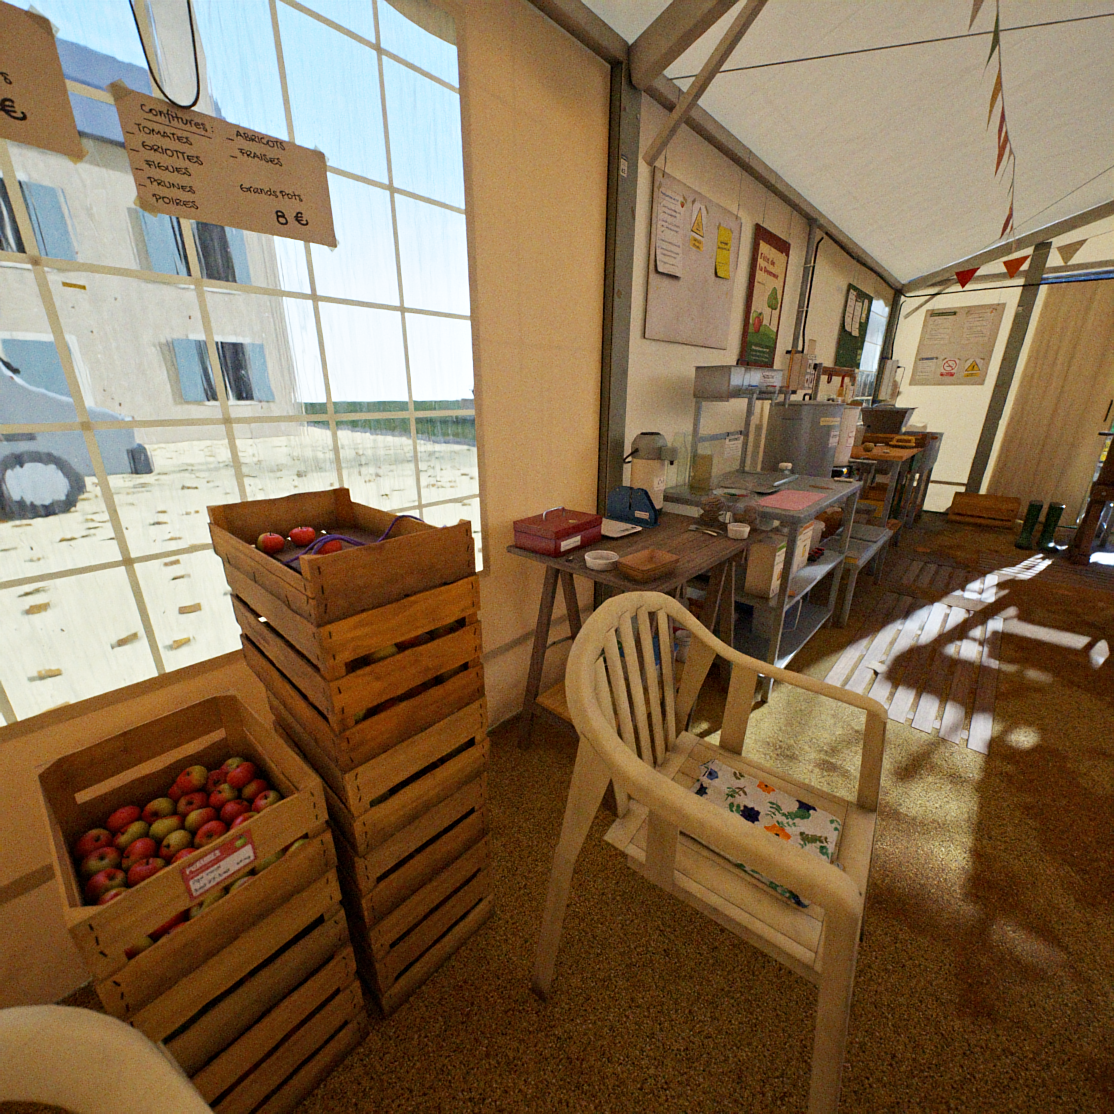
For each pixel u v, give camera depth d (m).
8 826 0.918
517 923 1.190
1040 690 2.123
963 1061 0.946
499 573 1.725
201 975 0.704
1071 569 3.573
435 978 1.079
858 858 0.895
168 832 0.860
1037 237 4.268
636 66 1.545
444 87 1.200
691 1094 0.901
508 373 1.557
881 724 0.956
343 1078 0.922
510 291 1.493
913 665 2.317
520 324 1.551
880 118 2.214
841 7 1.604
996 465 4.844
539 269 1.563
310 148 1.024
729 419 2.832
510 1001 1.038
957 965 1.105
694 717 1.944
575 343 1.751
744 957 1.120
